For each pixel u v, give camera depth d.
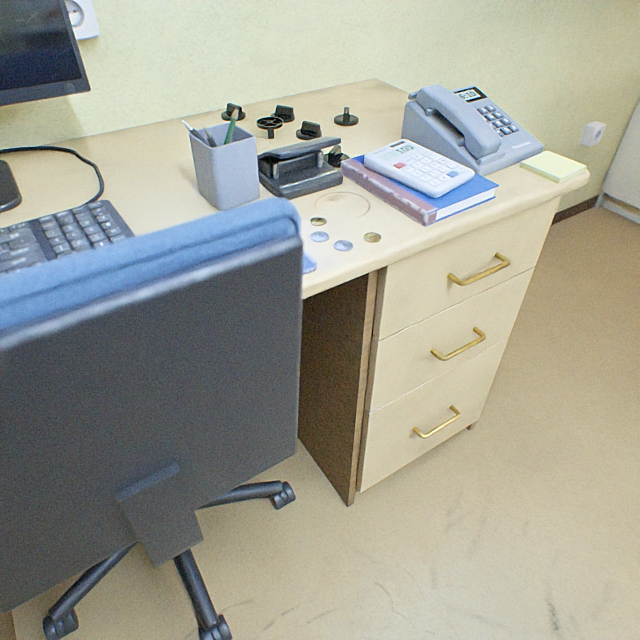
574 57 1.564
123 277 0.391
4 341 0.343
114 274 0.388
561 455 1.279
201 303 0.419
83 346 0.379
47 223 0.644
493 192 0.747
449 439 1.312
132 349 0.410
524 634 0.977
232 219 0.426
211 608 0.933
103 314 0.371
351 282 0.755
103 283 0.385
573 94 1.672
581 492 1.202
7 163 0.804
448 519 1.149
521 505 1.176
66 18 0.672
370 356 0.832
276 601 1.017
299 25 1.020
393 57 1.191
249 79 1.027
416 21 1.169
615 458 1.274
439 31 1.221
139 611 1.001
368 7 1.081
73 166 0.822
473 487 1.210
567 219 2.156
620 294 1.773
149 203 0.733
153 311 0.396
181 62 0.936
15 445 0.406
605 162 2.065
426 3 1.156
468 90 0.913
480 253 0.806
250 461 0.657
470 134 0.787
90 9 0.781
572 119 1.754
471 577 1.055
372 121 0.983
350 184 0.784
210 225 0.418
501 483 1.218
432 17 1.187
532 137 0.865
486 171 0.803
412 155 0.774
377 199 0.749
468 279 0.777
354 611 1.004
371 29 1.116
